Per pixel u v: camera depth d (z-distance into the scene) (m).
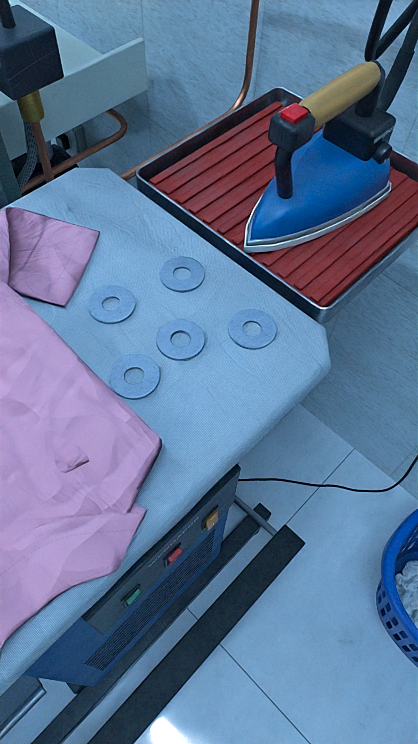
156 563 0.630
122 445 0.431
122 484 0.428
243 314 0.539
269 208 0.596
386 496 1.406
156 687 1.010
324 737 1.127
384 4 0.608
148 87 1.169
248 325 0.537
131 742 0.965
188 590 1.197
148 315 0.539
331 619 1.246
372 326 1.119
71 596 0.400
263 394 0.496
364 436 1.401
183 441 0.468
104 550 0.406
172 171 0.693
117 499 0.426
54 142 1.646
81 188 0.634
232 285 0.564
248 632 1.225
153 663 1.186
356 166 0.625
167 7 0.993
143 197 0.631
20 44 0.549
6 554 0.397
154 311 0.542
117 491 0.427
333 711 1.152
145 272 0.569
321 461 1.451
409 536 1.178
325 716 1.147
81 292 0.552
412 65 0.740
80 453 0.431
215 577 1.285
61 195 0.626
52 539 0.401
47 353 0.449
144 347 0.519
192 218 0.636
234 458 0.470
